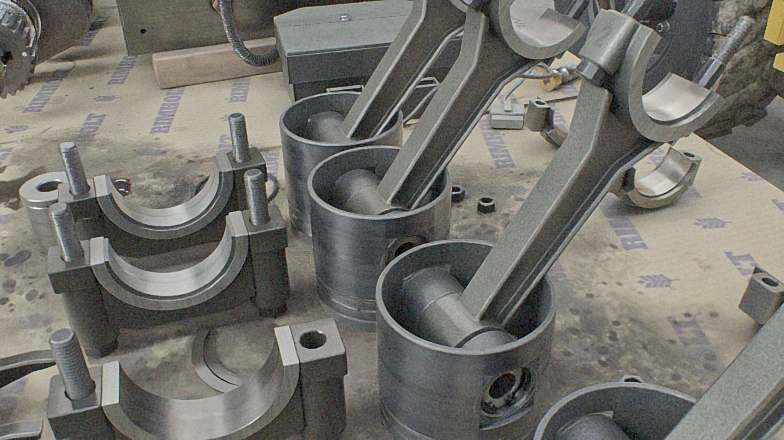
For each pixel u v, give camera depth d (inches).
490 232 22.26
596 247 21.53
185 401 14.90
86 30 31.74
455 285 15.65
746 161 96.51
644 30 12.50
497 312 15.05
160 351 18.23
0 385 15.82
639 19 12.79
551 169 14.18
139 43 30.97
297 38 28.51
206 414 14.70
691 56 81.99
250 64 31.57
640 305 19.39
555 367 17.51
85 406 12.98
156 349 18.29
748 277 20.30
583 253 21.29
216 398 15.05
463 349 13.09
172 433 14.05
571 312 19.15
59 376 13.60
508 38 16.94
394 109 21.32
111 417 13.20
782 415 10.94
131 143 27.61
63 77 33.10
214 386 17.10
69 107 30.40
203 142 27.58
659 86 14.99
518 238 14.30
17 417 16.53
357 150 19.46
